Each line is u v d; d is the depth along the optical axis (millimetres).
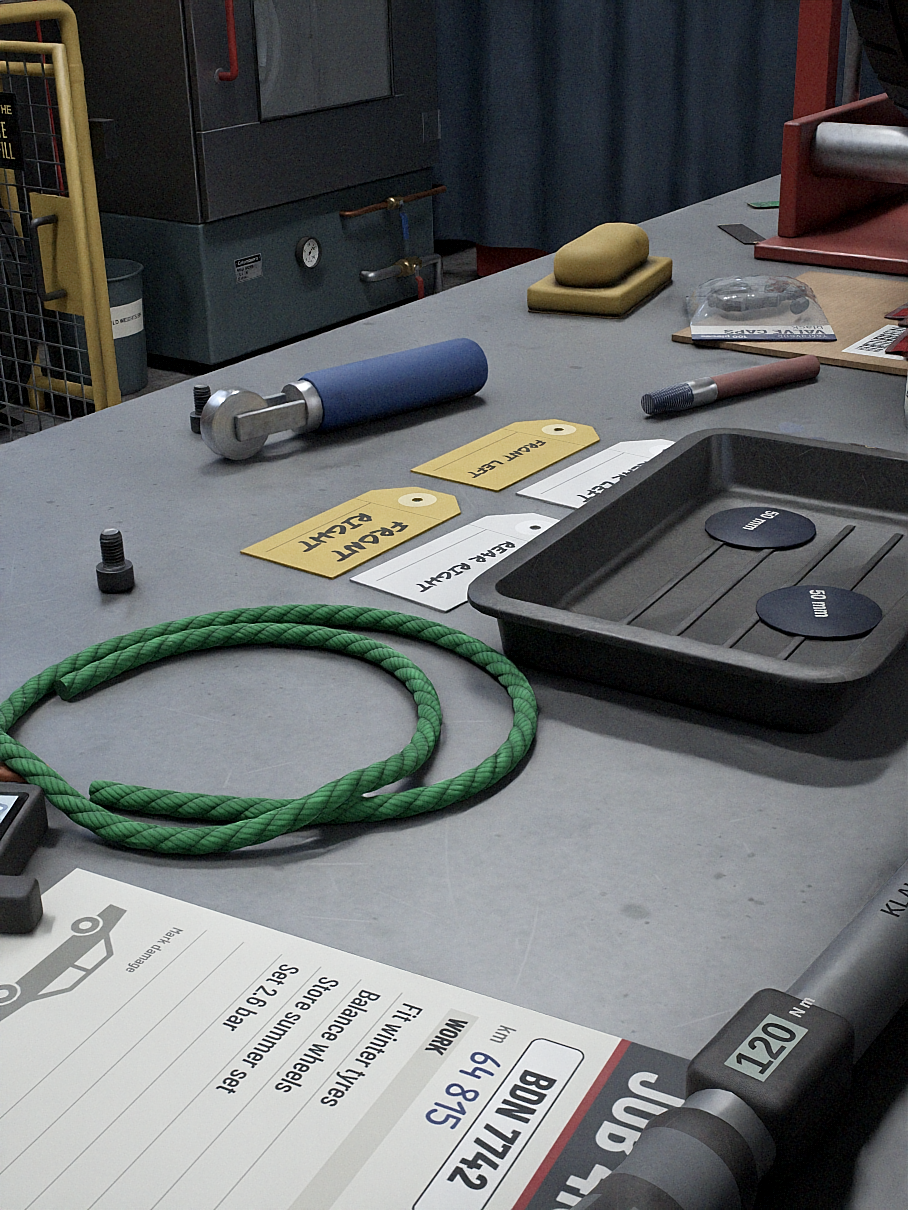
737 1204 339
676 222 1391
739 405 911
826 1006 384
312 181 4198
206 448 866
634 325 1078
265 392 959
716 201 1474
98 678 607
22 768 519
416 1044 417
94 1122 394
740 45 4226
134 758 560
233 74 3808
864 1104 394
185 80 3808
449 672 614
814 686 537
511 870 491
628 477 720
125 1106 398
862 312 1075
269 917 472
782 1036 371
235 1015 429
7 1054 417
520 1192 369
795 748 554
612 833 508
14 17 3260
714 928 461
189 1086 405
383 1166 378
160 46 3817
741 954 450
